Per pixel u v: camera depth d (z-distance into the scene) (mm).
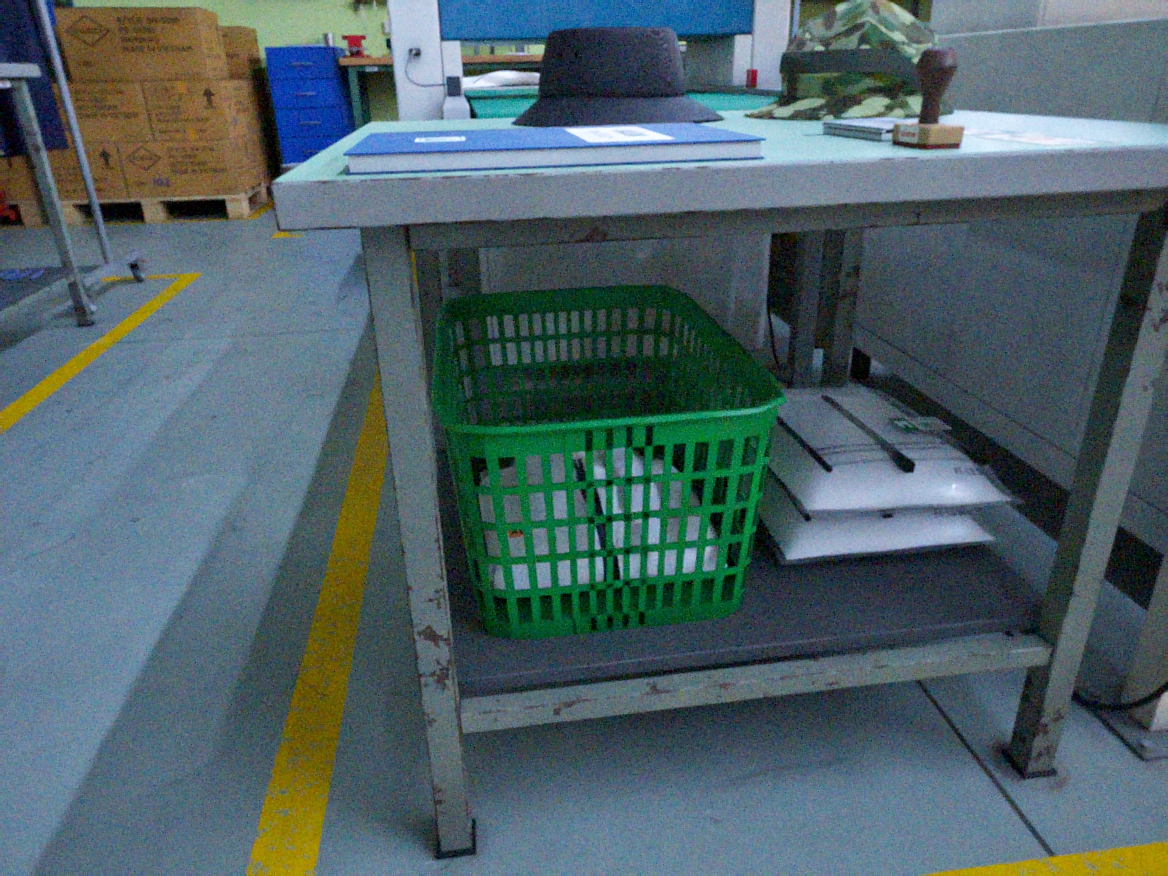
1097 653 1154
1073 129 777
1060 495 1570
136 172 4665
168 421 2010
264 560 1422
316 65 5151
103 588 1356
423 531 721
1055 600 880
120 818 935
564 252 1814
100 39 4406
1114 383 776
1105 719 1032
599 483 808
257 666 1167
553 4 1815
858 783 954
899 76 982
